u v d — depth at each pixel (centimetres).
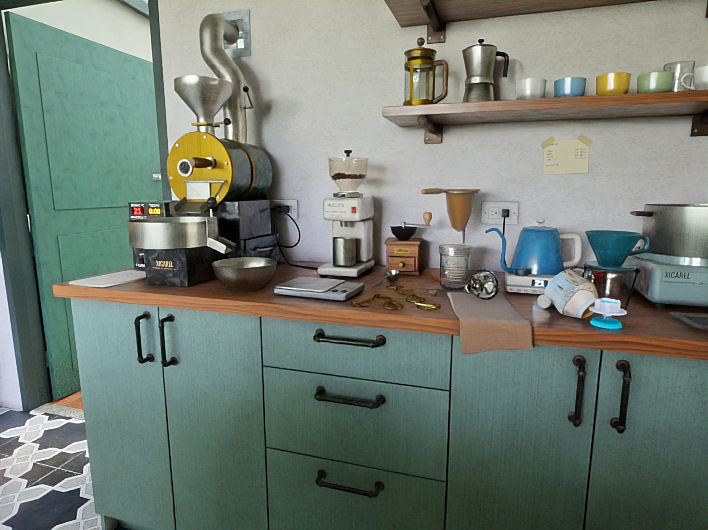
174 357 127.9
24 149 224.2
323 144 163.5
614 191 138.0
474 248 153.5
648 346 86.1
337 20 154.6
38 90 228.1
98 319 134.4
